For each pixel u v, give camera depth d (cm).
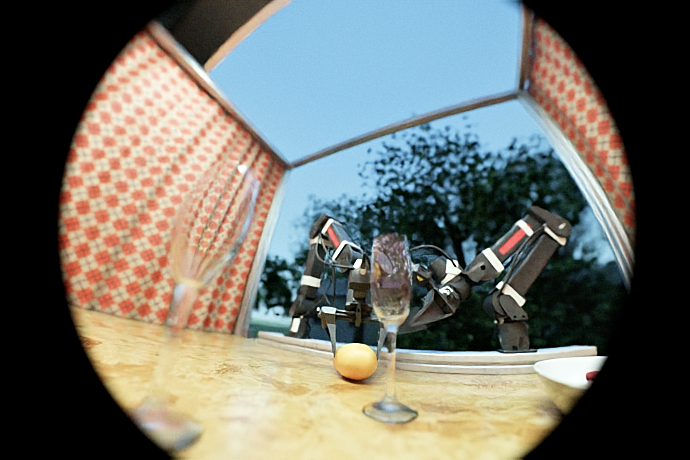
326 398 20.7
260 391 19.9
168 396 13.0
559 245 39.8
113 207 47.2
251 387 20.6
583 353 25.9
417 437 12.4
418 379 32.0
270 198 111.3
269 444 10.2
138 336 30.1
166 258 60.1
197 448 8.0
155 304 53.9
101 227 43.8
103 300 41.8
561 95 47.3
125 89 48.2
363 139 101.3
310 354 52.3
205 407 13.2
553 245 40.1
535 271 39.0
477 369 34.2
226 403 15.0
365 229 599.8
